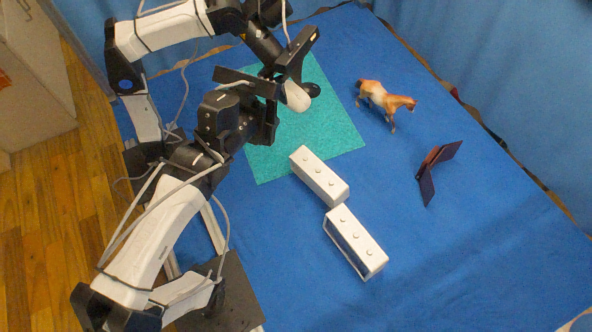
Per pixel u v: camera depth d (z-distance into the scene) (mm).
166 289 635
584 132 869
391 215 1014
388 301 900
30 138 2043
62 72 2181
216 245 957
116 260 494
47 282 1684
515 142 1071
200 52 1343
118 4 1068
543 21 842
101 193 1911
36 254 1755
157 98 1261
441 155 1054
